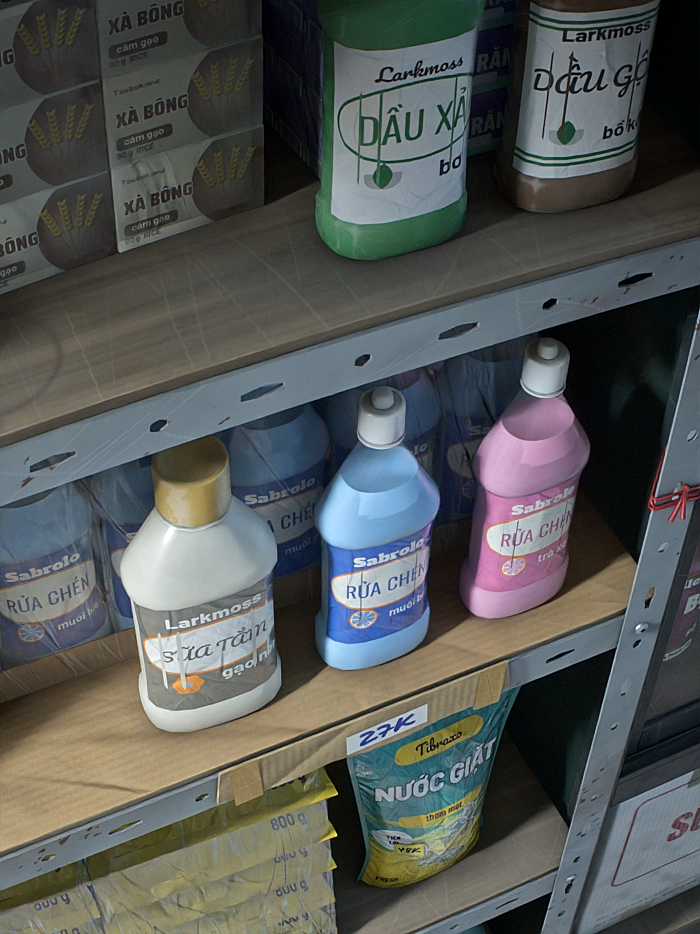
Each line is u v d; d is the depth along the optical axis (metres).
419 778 1.380
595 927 1.918
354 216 0.822
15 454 0.774
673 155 0.928
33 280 0.830
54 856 1.088
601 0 0.761
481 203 0.887
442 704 1.170
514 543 1.116
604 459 1.248
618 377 1.176
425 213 0.834
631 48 0.799
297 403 0.846
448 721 1.358
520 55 0.806
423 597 1.128
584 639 1.202
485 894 1.522
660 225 0.884
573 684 1.472
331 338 0.822
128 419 0.794
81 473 0.808
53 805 1.077
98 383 0.786
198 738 1.115
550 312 0.883
